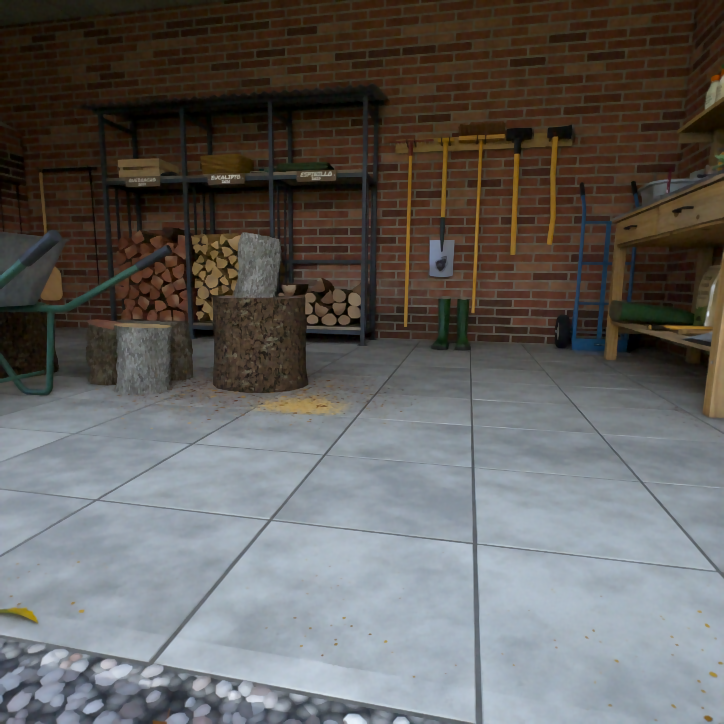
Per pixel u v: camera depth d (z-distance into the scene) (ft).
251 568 2.779
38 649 2.154
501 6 12.104
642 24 11.554
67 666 2.059
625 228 9.198
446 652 2.165
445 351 11.664
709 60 10.514
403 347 12.300
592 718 1.842
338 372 8.813
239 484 3.922
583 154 12.225
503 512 3.493
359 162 13.364
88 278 15.637
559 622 2.363
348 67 13.049
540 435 5.280
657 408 6.498
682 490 3.902
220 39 13.627
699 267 10.026
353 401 6.685
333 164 13.524
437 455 4.633
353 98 12.731
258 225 14.217
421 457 4.575
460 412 6.179
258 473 4.150
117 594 2.536
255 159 13.951
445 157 12.602
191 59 13.878
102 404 6.371
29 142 15.331
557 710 1.875
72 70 14.667
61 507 3.493
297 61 13.294
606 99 11.934
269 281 7.354
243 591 2.573
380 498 3.697
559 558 2.914
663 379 8.504
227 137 14.009
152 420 5.675
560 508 3.566
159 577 2.685
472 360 10.357
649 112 11.802
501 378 8.427
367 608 2.450
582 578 2.719
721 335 5.897
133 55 14.213
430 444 4.946
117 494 3.714
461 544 3.061
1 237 5.529
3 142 14.781
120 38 14.216
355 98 12.773
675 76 11.575
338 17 12.911
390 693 1.945
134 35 14.114
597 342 11.900
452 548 3.013
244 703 1.879
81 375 8.268
